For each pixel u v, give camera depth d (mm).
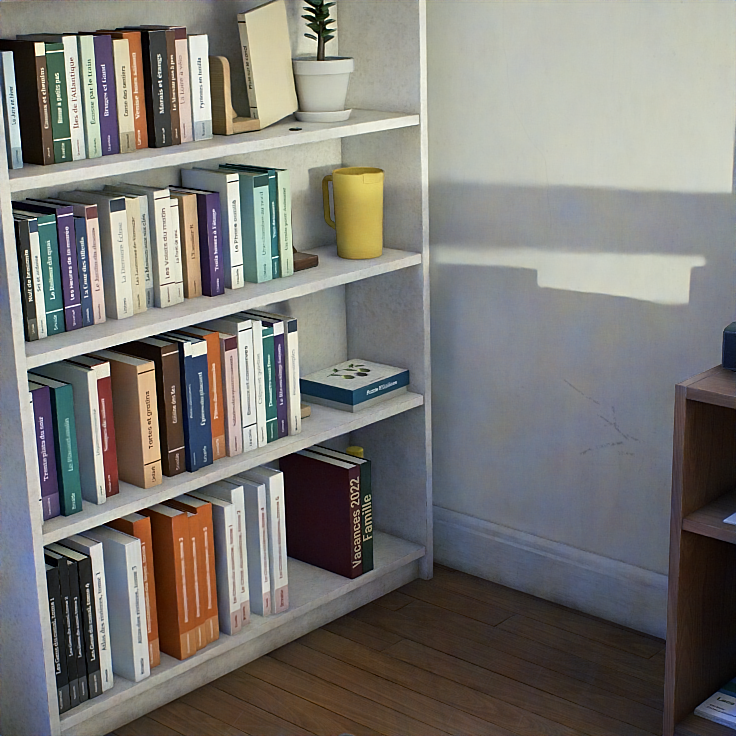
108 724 2613
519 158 2900
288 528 3119
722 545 2476
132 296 2558
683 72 2616
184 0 2707
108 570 2602
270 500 2807
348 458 3020
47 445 2439
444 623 2998
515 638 2927
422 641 2924
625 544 2938
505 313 3012
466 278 3061
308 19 2836
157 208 2558
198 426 2665
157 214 2560
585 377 2912
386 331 3111
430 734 2585
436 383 3184
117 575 2586
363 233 2934
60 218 2414
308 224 3048
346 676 2794
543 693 2714
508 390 3052
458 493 3213
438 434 3214
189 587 2682
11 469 2382
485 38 2890
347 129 2772
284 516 2843
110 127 2458
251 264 2772
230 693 2743
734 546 2509
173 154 2471
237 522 2762
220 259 2676
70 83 2385
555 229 2880
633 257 2773
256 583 2856
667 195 2694
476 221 3009
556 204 2865
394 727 2611
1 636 2525
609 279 2821
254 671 2822
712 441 2386
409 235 3006
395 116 2885
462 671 2802
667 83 2642
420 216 2975
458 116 2979
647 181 2716
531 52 2824
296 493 3077
